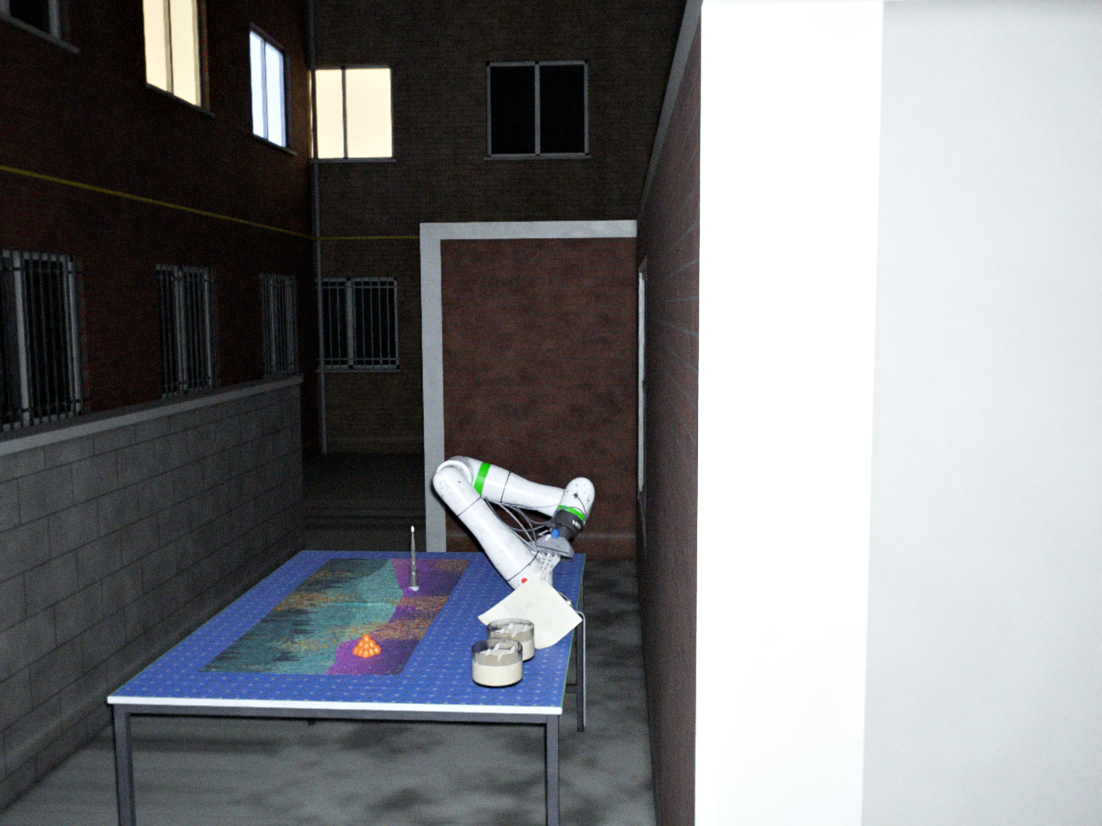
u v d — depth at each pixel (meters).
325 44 12.710
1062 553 1.742
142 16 8.316
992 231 1.694
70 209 7.221
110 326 7.796
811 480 1.758
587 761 4.216
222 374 10.018
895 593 1.769
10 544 3.871
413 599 3.775
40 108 6.840
